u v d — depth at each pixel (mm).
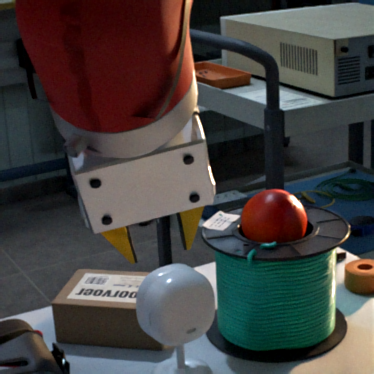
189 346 748
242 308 721
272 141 1375
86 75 381
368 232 1646
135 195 475
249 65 1680
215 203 1767
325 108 1405
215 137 3755
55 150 3400
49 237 2979
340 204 1817
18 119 3287
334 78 1452
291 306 710
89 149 431
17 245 2921
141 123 412
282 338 718
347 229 732
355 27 1548
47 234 3007
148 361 727
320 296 721
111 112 402
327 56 1454
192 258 2751
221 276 736
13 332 603
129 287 774
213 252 1677
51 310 827
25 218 3170
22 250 2876
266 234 717
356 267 838
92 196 467
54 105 418
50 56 379
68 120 418
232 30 1709
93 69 378
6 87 3230
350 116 1436
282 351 725
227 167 3639
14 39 3100
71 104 403
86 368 719
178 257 2764
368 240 1623
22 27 379
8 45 3079
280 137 1379
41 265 2750
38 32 372
